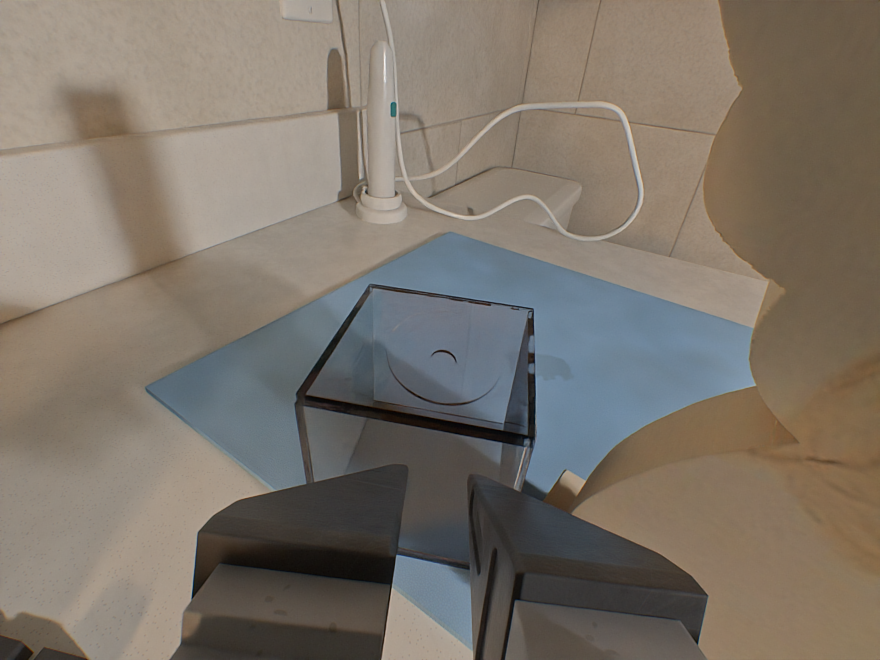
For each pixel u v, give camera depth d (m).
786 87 0.066
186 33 0.342
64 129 0.294
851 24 0.060
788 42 0.064
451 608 0.157
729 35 0.068
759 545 0.098
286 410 0.231
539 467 0.213
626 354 0.299
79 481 0.192
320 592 0.053
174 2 0.328
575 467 0.214
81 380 0.244
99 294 0.318
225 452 0.208
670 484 0.107
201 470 0.201
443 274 0.379
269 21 0.401
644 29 0.873
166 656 0.142
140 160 0.320
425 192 0.766
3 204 0.261
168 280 0.343
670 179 0.970
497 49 0.836
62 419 0.220
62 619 0.148
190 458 0.206
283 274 0.365
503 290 0.363
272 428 0.220
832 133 0.065
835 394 0.078
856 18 0.059
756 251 0.077
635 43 0.890
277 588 0.053
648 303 0.364
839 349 0.075
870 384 0.074
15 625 0.146
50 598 0.153
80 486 0.190
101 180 0.302
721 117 0.877
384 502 0.077
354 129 0.515
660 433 0.123
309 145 0.461
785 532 0.093
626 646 0.052
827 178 0.067
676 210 0.992
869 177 0.065
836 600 0.092
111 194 0.311
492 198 0.777
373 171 0.463
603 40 0.913
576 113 1.000
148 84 0.330
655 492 0.111
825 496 0.086
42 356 0.258
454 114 0.768
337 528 0.061
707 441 0.103
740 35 0.067
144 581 0.160
